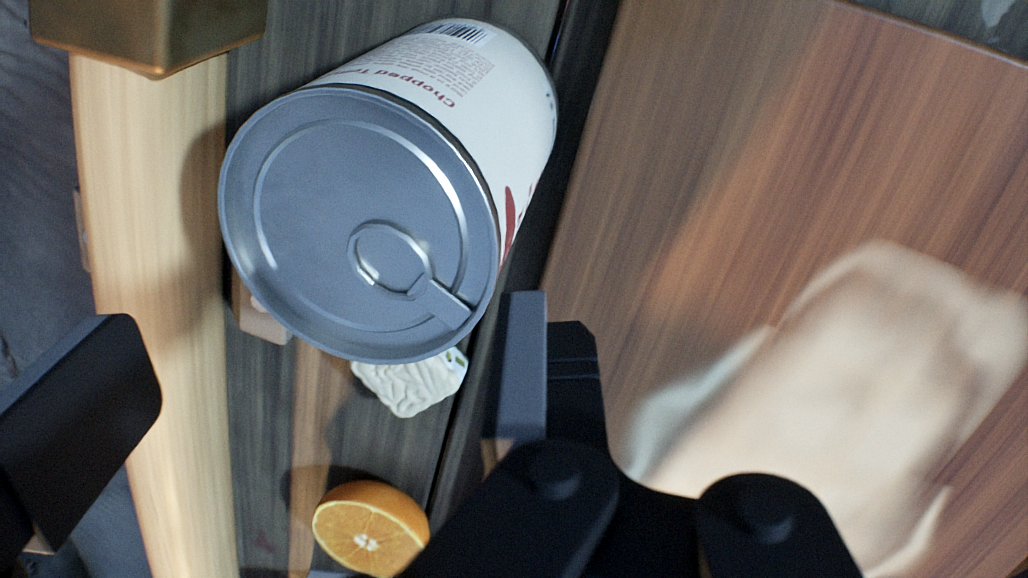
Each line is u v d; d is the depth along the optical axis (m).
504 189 0.156
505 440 0.067
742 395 0.271
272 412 0.358
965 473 0.269
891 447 0.268
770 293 0.244
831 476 0.283
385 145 0.143
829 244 0.229
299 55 0.246
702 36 0.202
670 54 0.207
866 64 0.194
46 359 0.089
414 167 0.145
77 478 0.089
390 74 0.149
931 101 0.195
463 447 0.340
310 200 0.155
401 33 0.234
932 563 0.302
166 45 0.153
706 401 0.276
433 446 0.344
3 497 0.075
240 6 0.179
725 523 0.052
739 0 0.193
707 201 0.230
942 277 0.225
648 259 0.247
